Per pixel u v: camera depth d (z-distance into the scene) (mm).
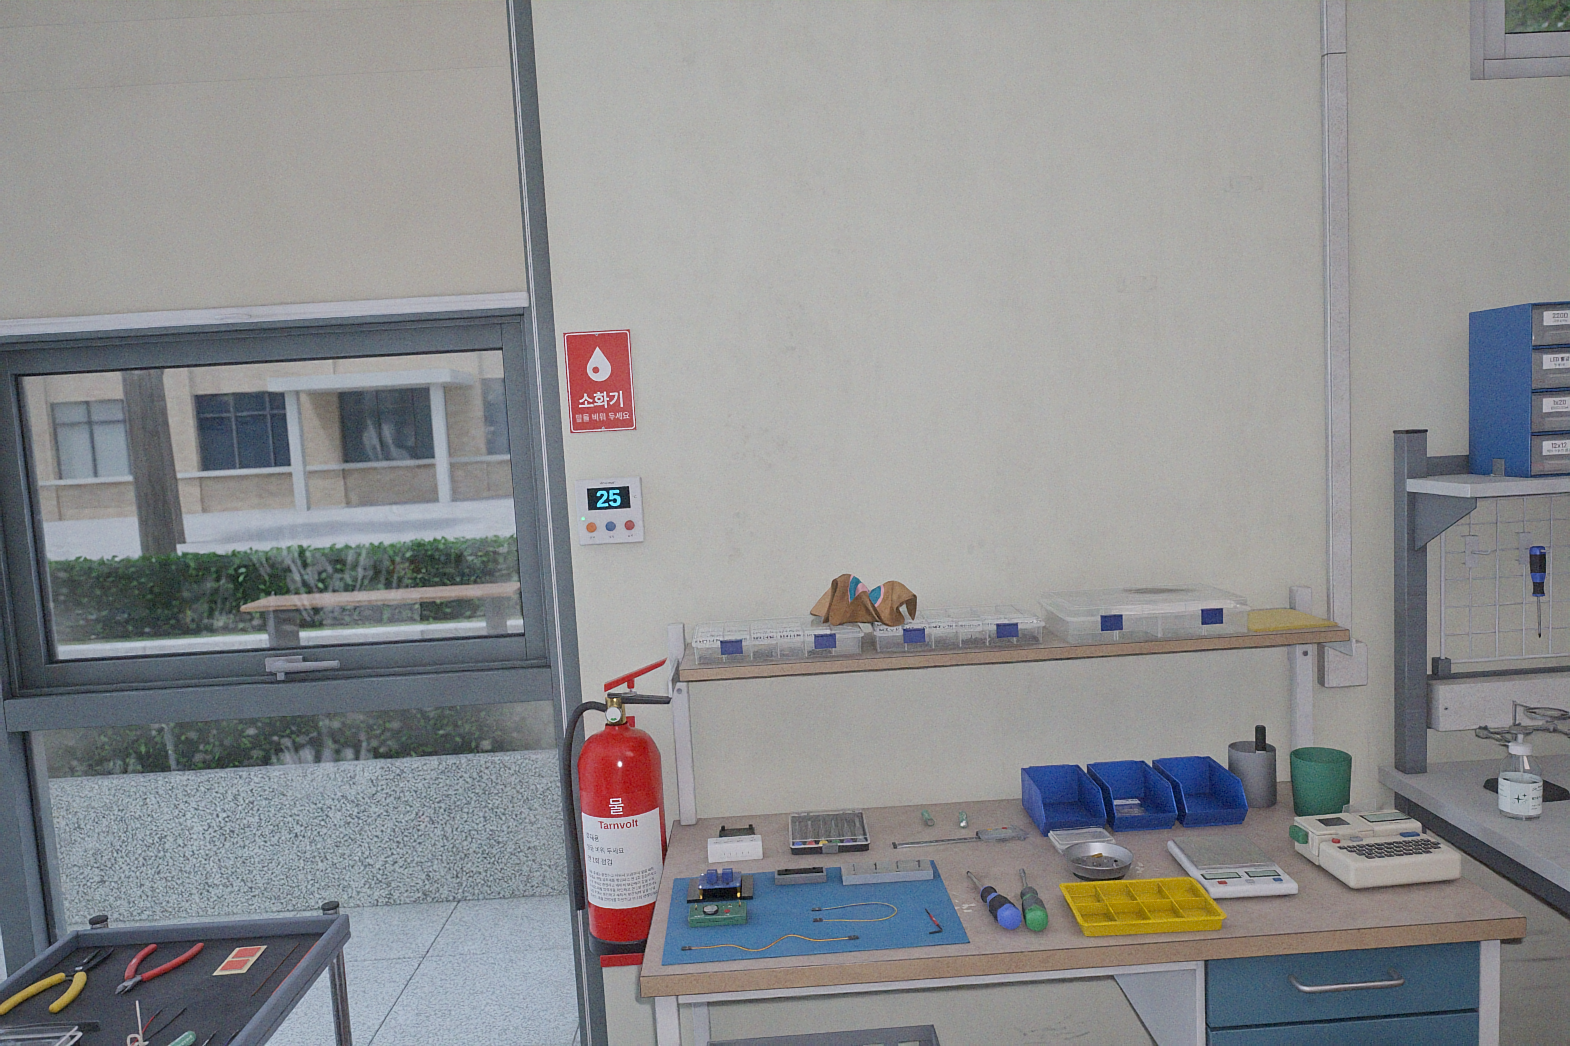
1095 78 1976
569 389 1999
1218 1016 1541
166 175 1931
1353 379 2038
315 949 1432
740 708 2066
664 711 2063
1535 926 2148
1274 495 2054
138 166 1928
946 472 2035
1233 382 2033
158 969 1429
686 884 1772
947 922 1588
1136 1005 1825
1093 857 1770
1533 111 2001
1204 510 2054
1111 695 2082
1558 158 2010
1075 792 2036
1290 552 2065
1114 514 2050
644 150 1967
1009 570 2055
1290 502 2056
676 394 2009
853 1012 2127
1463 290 2028
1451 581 2079
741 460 2023
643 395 2007
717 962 1513
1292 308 2023
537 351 1963
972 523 2045
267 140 1930
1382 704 2097
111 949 1497
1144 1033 2147
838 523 2038
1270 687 2089
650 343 1999
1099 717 2085
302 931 1530
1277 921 1540
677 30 1949
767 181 1978
